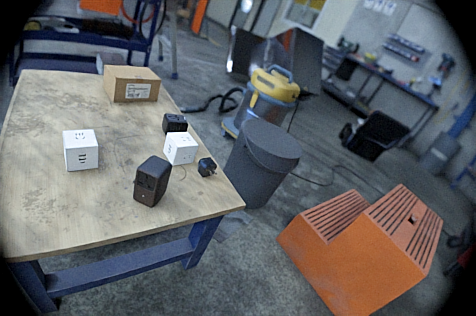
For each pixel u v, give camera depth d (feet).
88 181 1.417
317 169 5.659
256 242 3.123
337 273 2.567
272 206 3.865
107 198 1.380
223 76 9.132
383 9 13.209
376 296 2.209
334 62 14.166
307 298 2.697
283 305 2.516
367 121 6.866
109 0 9.891
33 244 0.979
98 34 4.320
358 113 14.857
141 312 1.937
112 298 1.928
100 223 1.233
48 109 1.792
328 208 3.276
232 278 2.569
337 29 15.979
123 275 1.785
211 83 7.844
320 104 12.072
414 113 12.644
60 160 1.448
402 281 2.001
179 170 1.847
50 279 1.468
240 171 3.269
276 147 3.145
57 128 1.666
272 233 3.370
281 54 8.590
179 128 2.253
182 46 10.793
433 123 11.857
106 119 2.005
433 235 2.511
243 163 3.197
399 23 12.593
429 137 12.096
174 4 5.525
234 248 2.911
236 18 35.116
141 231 1.302
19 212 1.059
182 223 1.484
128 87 2.277
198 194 1.715
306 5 17.843
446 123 11.296
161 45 7.388
